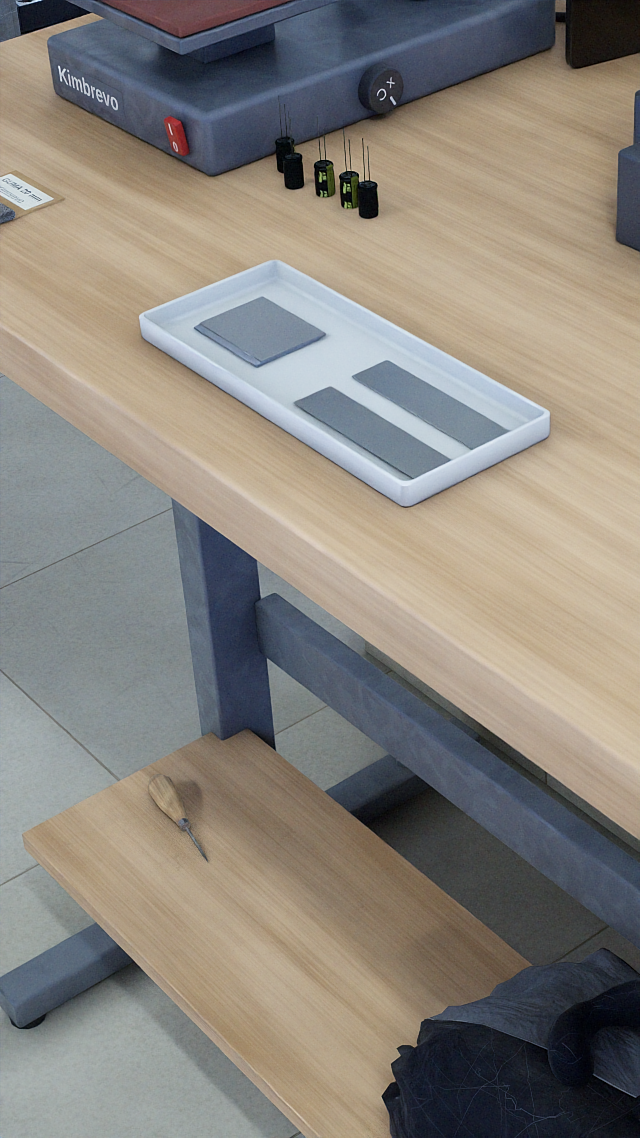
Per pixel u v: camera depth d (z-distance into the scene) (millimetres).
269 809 1829
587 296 1168
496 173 1307
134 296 1202
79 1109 1843
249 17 1312
